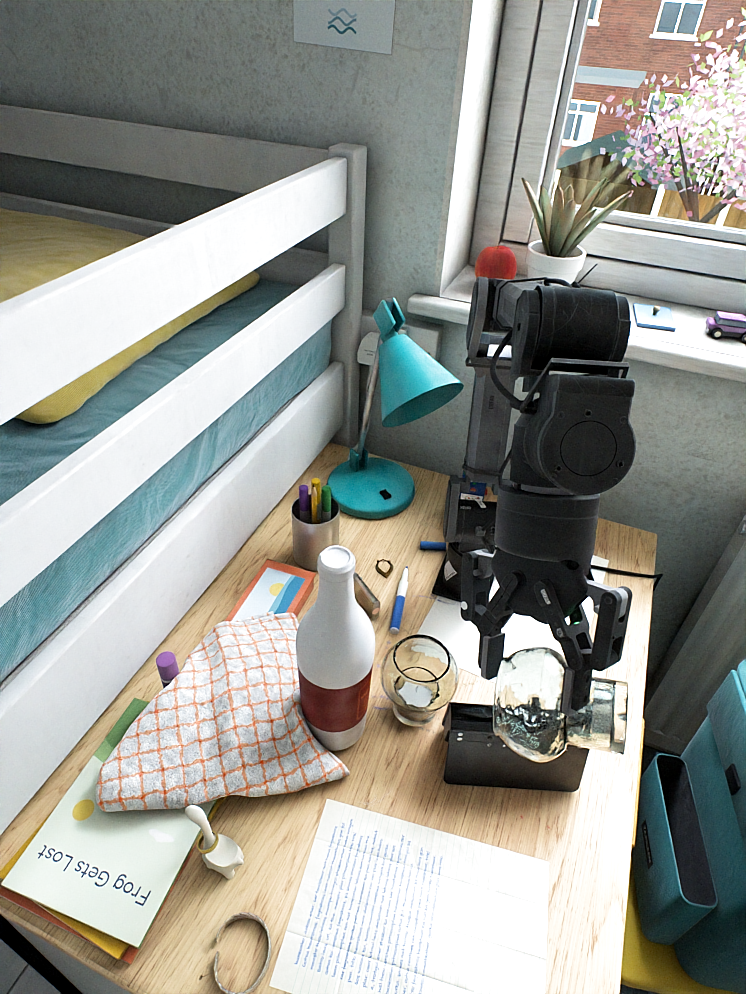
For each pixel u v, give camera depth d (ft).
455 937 1.899
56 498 1.768
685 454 3.308
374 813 2.171
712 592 3.410
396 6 2.642
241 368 2.508
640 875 2.892
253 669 2.356
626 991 3.561
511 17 2.933
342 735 2.258
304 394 3.248
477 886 2.009
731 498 3.353
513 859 2.075
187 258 2.008
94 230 3.164
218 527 2.697
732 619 3.437
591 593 1.474
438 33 2.640
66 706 2.069
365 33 2.741
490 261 3.274
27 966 2.282
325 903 1.954
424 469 3.712
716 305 3.309
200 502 2.558
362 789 2.235
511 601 1.618
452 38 2.631
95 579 2.147
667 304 3.370
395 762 2.317
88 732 2.358
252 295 3.180
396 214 3.159
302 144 3.136
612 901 1.994
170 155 3.245
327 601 1.886
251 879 1.999
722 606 3.392
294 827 2.126
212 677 2.339
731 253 3.156
